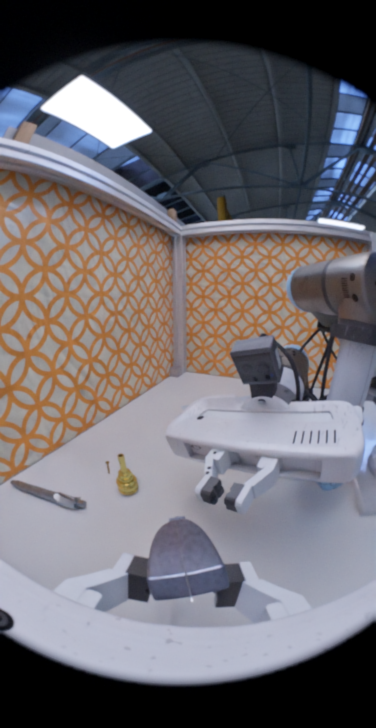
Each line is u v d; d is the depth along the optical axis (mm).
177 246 704
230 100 1242
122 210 435
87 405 434
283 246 575
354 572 80
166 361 769
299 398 195
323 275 188
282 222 519
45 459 317
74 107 607
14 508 188
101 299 440
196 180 3824
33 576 97
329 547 135
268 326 674
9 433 256
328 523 173
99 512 227
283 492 253
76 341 391
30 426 298
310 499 226
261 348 170
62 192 268
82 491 261
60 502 219
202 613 90
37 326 303
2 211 179
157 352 702
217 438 178
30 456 292
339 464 102
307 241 532
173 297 756
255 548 169
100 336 454
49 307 320
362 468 236
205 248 692
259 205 5406
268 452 139
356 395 162
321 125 1303
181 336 783
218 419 209
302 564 127
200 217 5867
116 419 490
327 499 215
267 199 4964
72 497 225
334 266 168
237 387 685
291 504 227
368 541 112
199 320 778
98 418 469
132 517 226
